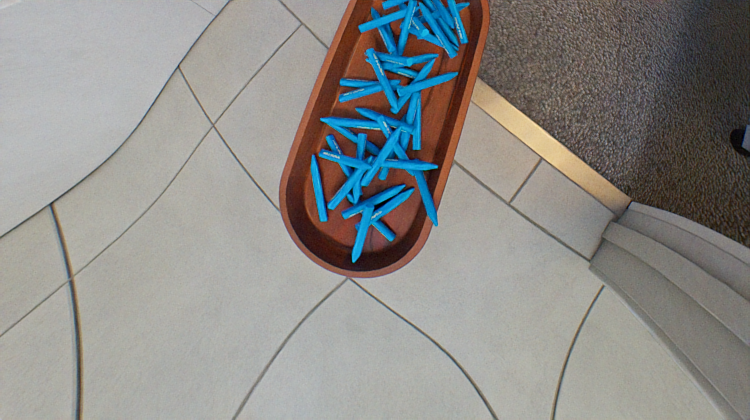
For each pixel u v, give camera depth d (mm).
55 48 253
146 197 355
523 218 352
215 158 385
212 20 470
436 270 330
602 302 294
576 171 368
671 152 364
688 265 201
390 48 370
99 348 299
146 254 327
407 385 271
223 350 288
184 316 301
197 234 338
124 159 377
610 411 264
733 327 173
